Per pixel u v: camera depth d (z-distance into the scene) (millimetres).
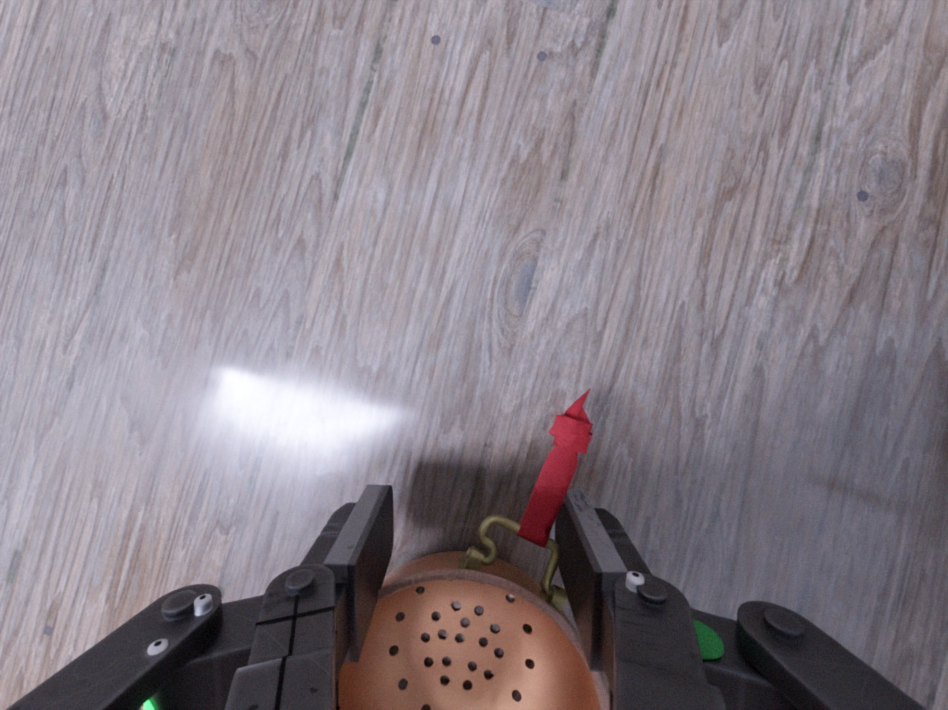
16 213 148
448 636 131
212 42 146
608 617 76
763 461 128
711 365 130
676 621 66
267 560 137
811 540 126
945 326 126
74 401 144
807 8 133
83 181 147
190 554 139
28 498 143
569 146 136
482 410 134
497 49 139
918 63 130
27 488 143
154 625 65
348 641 83
